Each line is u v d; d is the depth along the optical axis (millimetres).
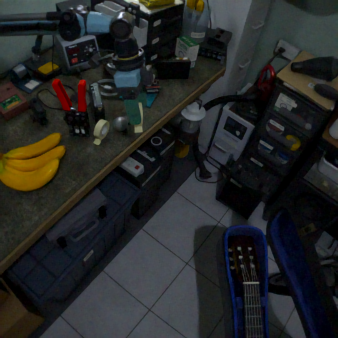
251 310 825
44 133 836
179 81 1045
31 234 664
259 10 1233
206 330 1296
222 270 941
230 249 1001
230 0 1156
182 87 1027
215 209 1683
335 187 1261
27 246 664
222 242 978
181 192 1718
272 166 1515
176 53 1082
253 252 969
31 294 950
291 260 917
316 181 1315
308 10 1239
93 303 1299
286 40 1412
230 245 1049
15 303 1002
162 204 1654
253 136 1469
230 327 827
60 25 506
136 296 1350
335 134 1065
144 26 894
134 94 625
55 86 686
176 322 1302
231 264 1008
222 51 1121
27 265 1007
